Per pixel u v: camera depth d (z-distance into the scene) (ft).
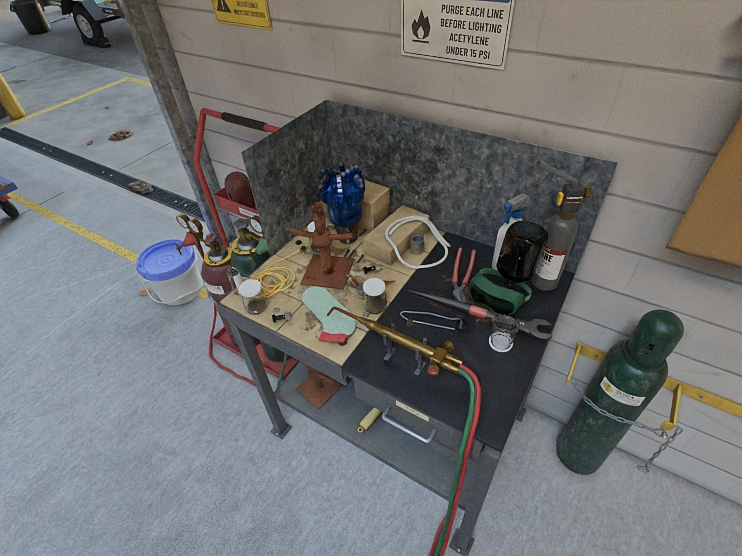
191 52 5.531
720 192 3.078
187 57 5.628
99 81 17.175
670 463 5.526
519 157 3.947
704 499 5.388
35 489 5.855
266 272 4.576
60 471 6.016
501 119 3.929
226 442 6.206
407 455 5.127
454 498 3.799
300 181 4.827
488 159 4.124
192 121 6.405
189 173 6.789
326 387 5.814
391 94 4.370
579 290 4.628
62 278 8.891
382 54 4.154
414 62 4.033
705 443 5.013
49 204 10.916
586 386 5.472
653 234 3.842
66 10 20.256
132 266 9.059
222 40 5.126
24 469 6.060
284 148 4.420
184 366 7.184
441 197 4.703
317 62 4.605
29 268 9.167
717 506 5.325
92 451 6.202
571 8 3.146
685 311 4.133
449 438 3.476
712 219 3.224
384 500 5.552
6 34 23.012
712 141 3.190
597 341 4.928
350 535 5.283
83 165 12.311
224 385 6.887
